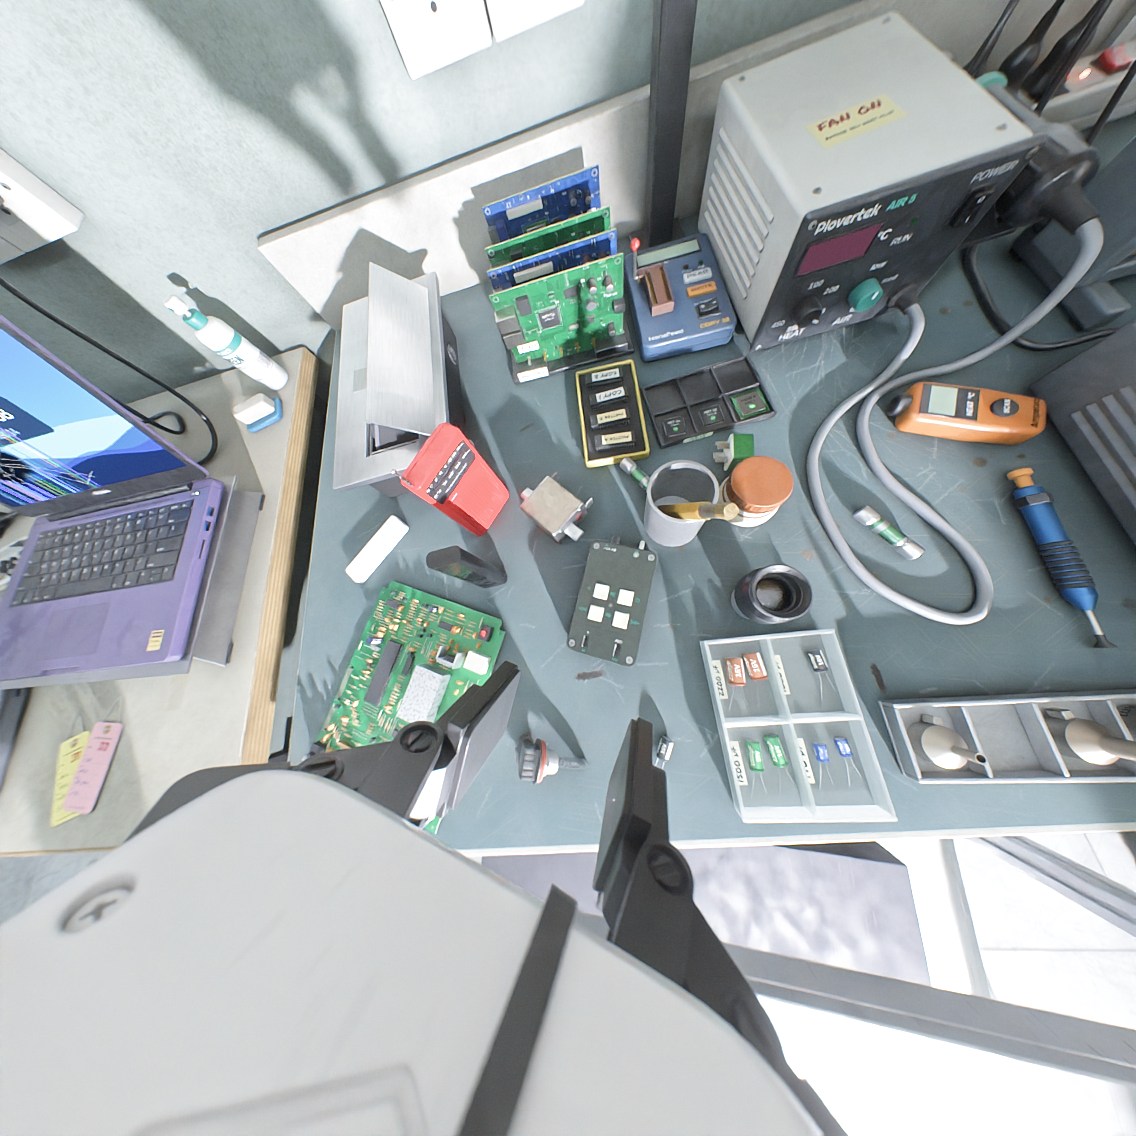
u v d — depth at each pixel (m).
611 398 0.355
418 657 0.331
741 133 0.288
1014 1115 0.239
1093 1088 0.236
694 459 0.335
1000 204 0.255
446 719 0.101
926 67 0.254
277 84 0.317
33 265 0.419
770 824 0.244
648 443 0.351
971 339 0.313
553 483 0.327
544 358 0.387
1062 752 0.218
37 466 0.399
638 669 0.291
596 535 0.334
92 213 0.383
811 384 0.332
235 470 0.501
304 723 0.341
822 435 0.307
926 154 0.232
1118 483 0.240
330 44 0.301
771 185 0.266
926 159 0.231
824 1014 0.272
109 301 0.467
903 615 0.263
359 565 0.371
